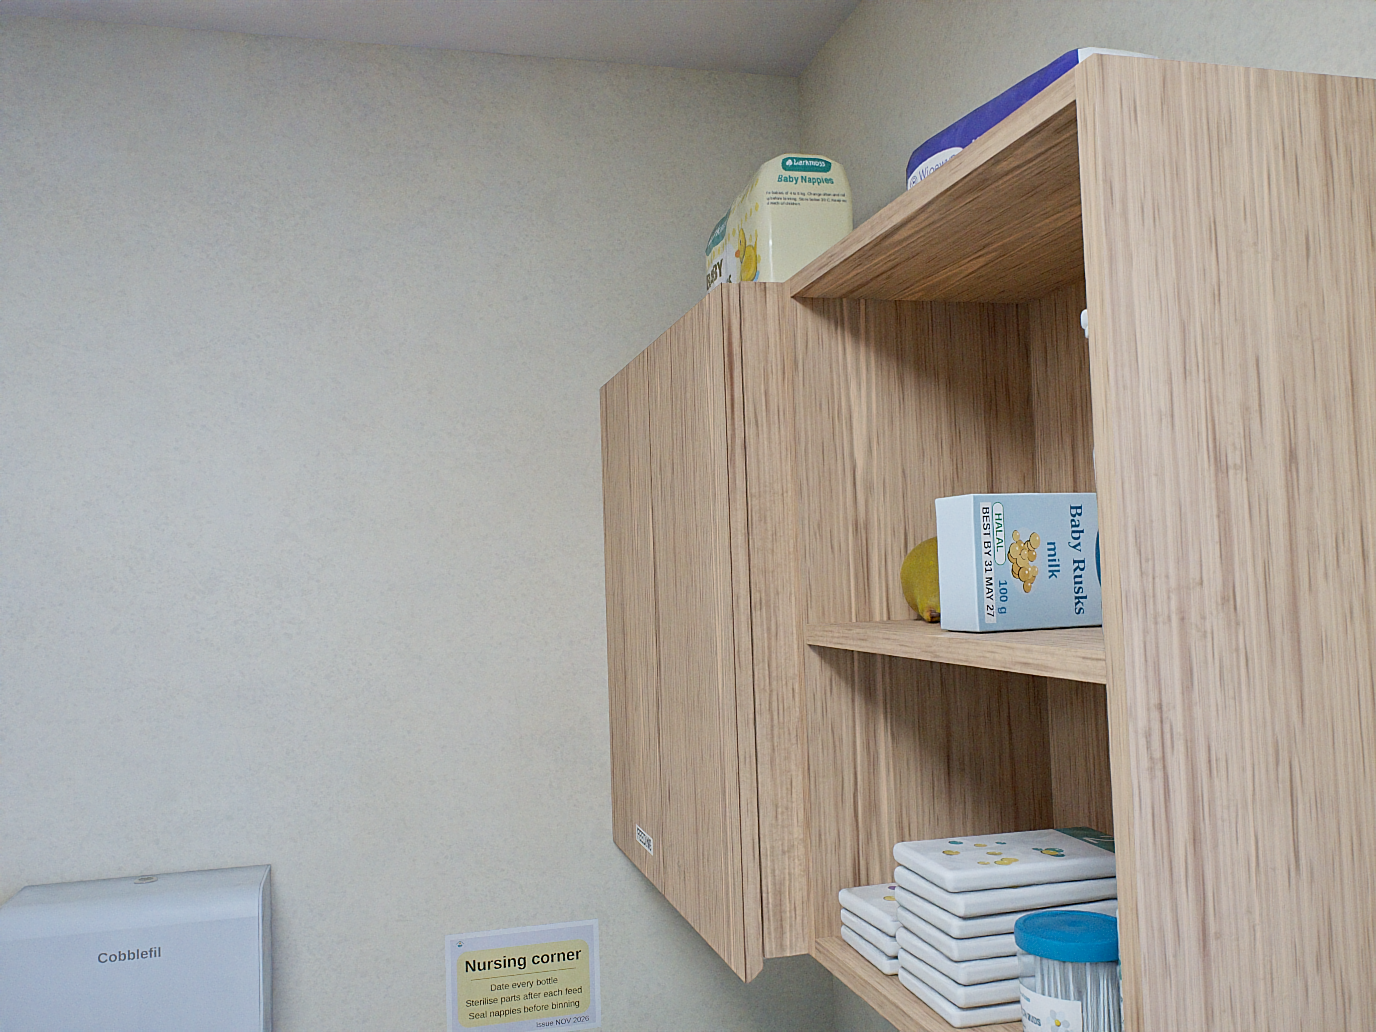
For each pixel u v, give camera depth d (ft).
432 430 5.372
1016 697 3.716
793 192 4.462
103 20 5.108
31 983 4.422
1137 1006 2.008
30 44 5.040
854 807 3.557
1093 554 2.866
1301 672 2.113
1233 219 2.134
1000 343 3.776
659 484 4.433
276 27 5.224
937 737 3.639
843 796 3.550
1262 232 2.148
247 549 5.140
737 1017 5.569
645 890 5.494
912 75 4.690
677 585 4.197
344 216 5.329
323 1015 5.105
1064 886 2.849
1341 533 2.153
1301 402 2.148
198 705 5.052
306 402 5.239
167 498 5.070
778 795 3.559
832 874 3.526
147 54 5.157
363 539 5.266
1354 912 2.111
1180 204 2.107
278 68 5.295
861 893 3.395
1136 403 2.059
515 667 5.403
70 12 5.028
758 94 5.876
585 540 5.521
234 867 5.035
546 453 5.498
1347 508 2.160
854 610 3.595
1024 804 3.701
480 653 5.367
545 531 5.476
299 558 5.193
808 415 3.595
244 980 4.610
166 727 5.015
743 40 5.504
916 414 3.687
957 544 2.816
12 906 4.520
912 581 3.406
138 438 5.055
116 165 5.098
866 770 3.574
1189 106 2.124
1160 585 2.050
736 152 5.828
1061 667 2.229
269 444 5.189
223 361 5.161
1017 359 3.789
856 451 3.628
